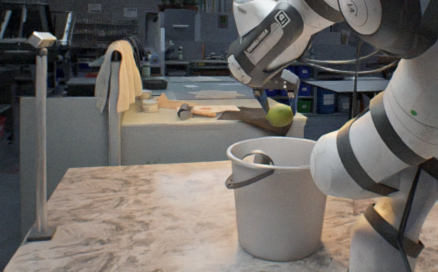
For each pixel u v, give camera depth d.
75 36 12.986
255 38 0.683
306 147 1.144
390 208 0.648
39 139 0.975
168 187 1.369
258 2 0.813
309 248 0.953
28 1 12.475
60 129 1.685
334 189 0.601
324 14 0.595
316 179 0.619
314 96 6.717
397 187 0.609
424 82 0.457
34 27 11.801
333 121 6.382
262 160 1.046
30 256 0.881
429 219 1.172
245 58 0.726
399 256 0.605
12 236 2.360
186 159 1.876
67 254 0.903
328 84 4.075
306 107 6.729
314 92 6.717
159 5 9.223
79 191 1.282
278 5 0.625
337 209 1.240
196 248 0.972
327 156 0.605
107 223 1.074
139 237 1.009
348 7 0.433
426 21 0.415
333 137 0.625
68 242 0.957
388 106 0.527
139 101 2.389
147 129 1.815
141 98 2.445
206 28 10.776
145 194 1.295
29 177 1.640
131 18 13.616
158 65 5.417
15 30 12.344
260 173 0.912
